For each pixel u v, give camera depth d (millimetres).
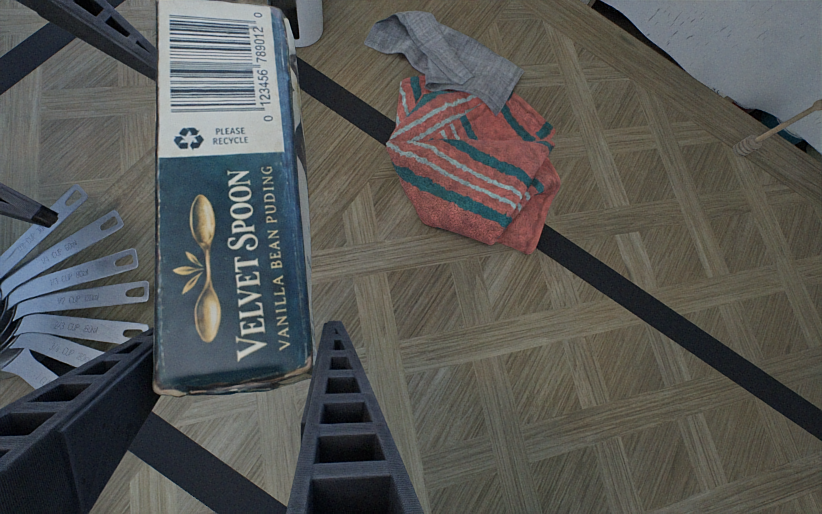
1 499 61
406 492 60
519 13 586
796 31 511
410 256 457
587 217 511
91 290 349
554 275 481
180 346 94
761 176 581
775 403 485
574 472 423
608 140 551
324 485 63
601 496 421
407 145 437
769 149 598
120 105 447
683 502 434
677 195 545
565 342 461
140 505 353
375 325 429
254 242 104
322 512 64
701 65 594
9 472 62
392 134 452
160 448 366
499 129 508
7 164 410
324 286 431
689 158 567
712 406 470
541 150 482
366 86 508
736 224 549
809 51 521
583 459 428
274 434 385
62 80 444
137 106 450
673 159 561
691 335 491
